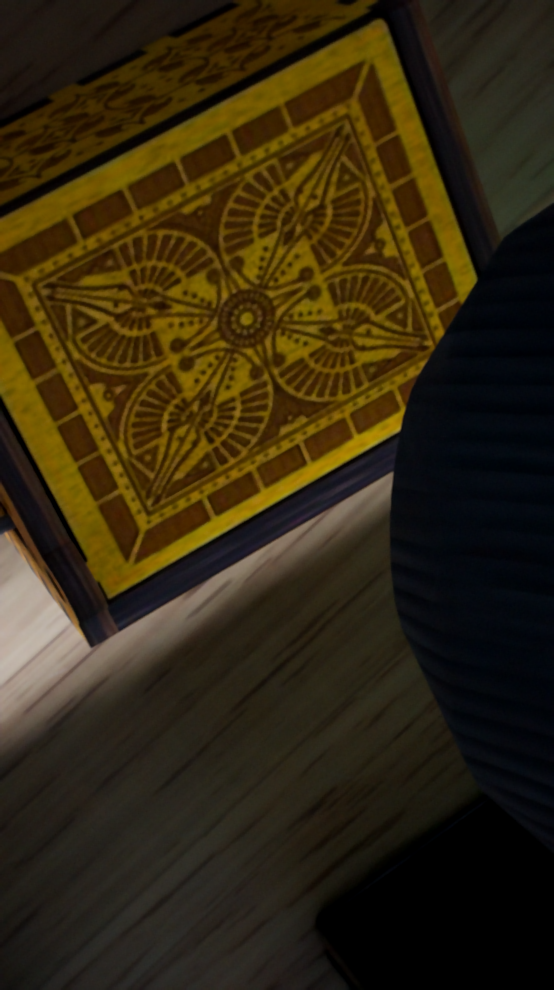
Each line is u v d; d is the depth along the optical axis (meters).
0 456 0.191
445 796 0.280
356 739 0.270
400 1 0.194
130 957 0.266
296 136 0.192
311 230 0.197
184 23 0.223
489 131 0.244
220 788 0.263
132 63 0.216
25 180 0.191
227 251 0.194
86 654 0.247
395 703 0.270
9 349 0.187
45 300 0.187
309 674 0.262
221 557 0.206
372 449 0.210
